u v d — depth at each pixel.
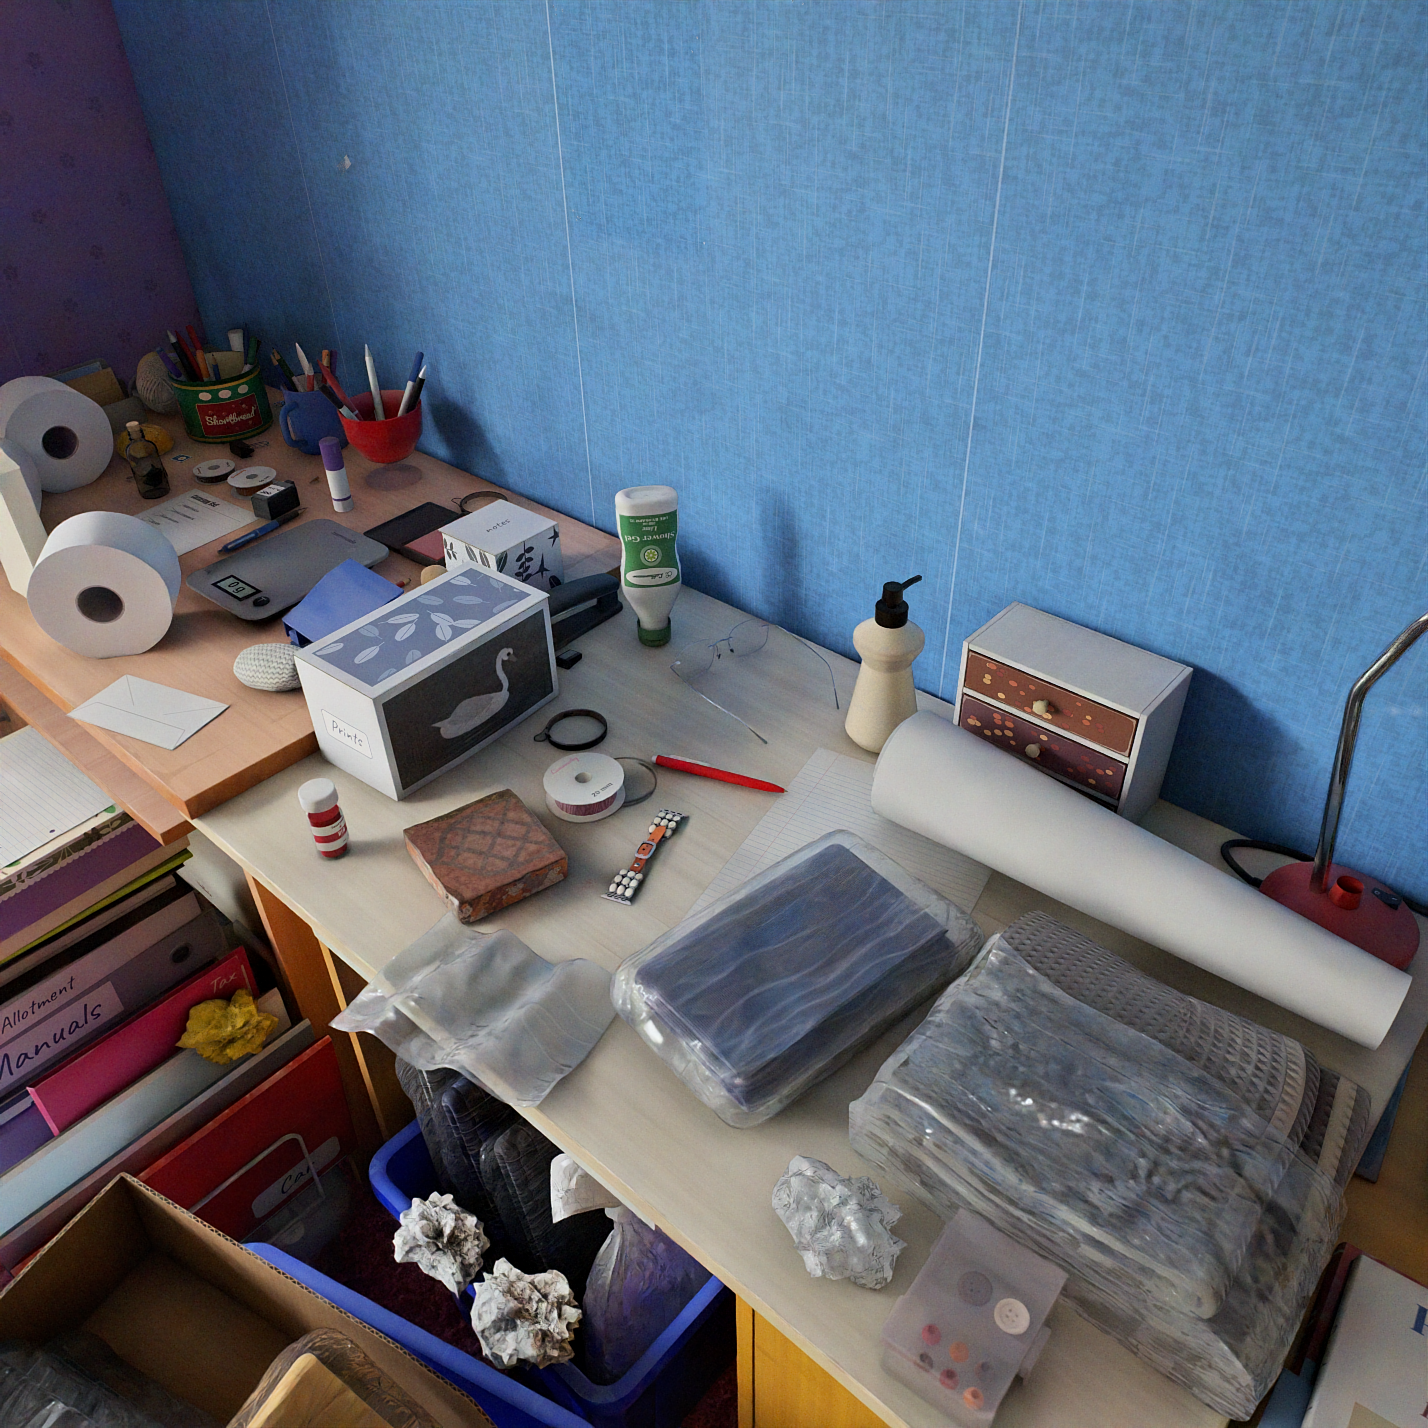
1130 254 0.905
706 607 1.392
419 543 1.451
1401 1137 0.873
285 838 1.085
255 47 1.538
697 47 1.081
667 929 0.986
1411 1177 0.848
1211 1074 0.781
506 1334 1.080
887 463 1.158
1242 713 1.024
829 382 1.159
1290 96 0.786
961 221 0.986
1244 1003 0.913
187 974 1.456
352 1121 1.526
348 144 1.501
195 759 1.141
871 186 1.028
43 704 1.355
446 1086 1.269
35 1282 0.932
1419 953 0.949
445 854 1.024
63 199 1.776
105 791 1.249
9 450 1.469
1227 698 1.027
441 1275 1.144
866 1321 0.724
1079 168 0.901
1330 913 0.944
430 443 1.700
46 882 1.251
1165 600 1.023
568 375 1.422
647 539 1.242
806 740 1.186
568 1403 1.260
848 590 1.274
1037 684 1.021
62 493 1.614
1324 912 0.946
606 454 1.443
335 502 1.544
